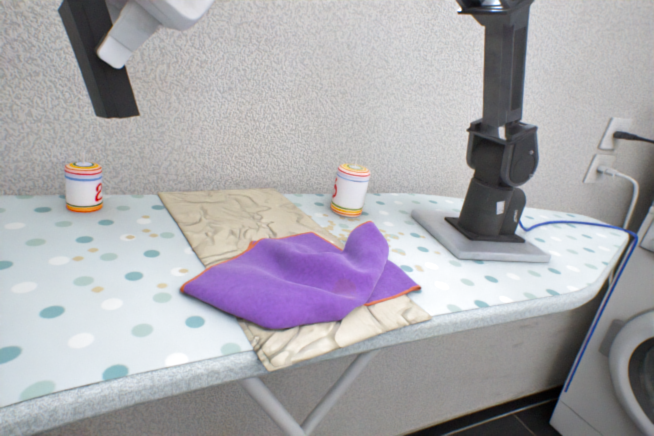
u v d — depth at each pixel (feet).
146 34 1.064
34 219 1.698
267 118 2.404
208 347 1.187
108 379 1.044
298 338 1.271
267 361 1.170
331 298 1.360
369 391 3.842
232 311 1.303
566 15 3.116
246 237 1.833
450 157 3.166
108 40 1.051
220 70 2.194
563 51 3.247
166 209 1.980
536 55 3.143
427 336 1.519
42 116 1.944
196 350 1.170
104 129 2.067
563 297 1.863
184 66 2.113
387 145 2.861
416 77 2.751
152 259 1.560
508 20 1.733
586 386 4.687
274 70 2.317
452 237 2.145
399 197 2.760
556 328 4.937
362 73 2.564
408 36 2.608
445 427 4.622
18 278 1.346
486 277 1.888
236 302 1.310
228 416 3.177
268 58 2.279
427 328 1.503
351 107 2.621
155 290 1.390
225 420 3.179
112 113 1.133
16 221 1.664
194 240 1.728
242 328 1.279
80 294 1.315
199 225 1.863
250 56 2.234
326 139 2.629
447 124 3.025
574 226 2.802
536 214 2.913
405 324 1.433
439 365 4.185
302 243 1.855
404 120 2.842
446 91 2.905
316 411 2.535
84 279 1.387
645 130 4.119
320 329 1.327
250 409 3.253
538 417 5.195
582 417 4.750
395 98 2.741
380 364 3.764
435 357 4.103
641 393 4.212
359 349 1.380
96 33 1.079
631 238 4.847
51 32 1.849
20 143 1.950
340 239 1.992
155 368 1.091
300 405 3.494
